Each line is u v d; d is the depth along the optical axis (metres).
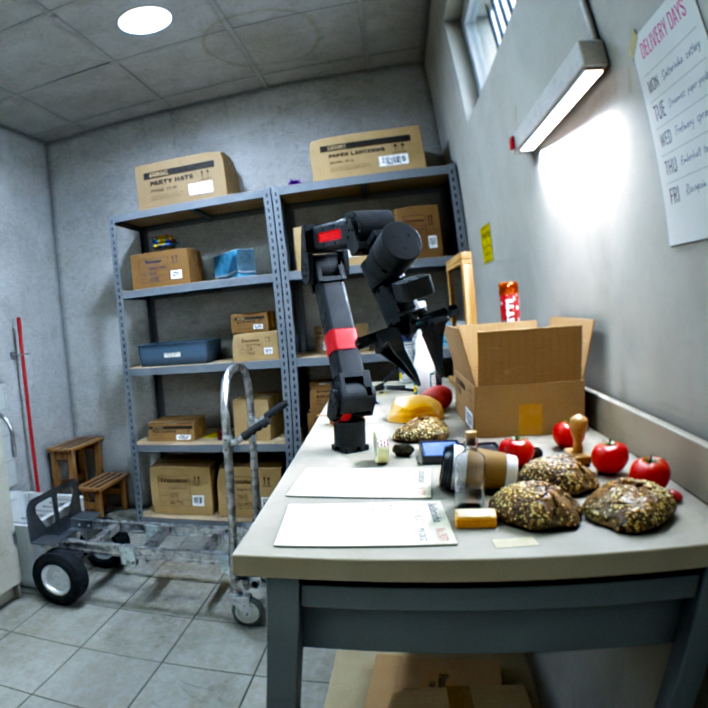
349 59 2.564
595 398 0.825
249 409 2.290
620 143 0.627
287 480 0.868
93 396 3.733
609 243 0.740
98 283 3.628
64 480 3.556
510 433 0.902
